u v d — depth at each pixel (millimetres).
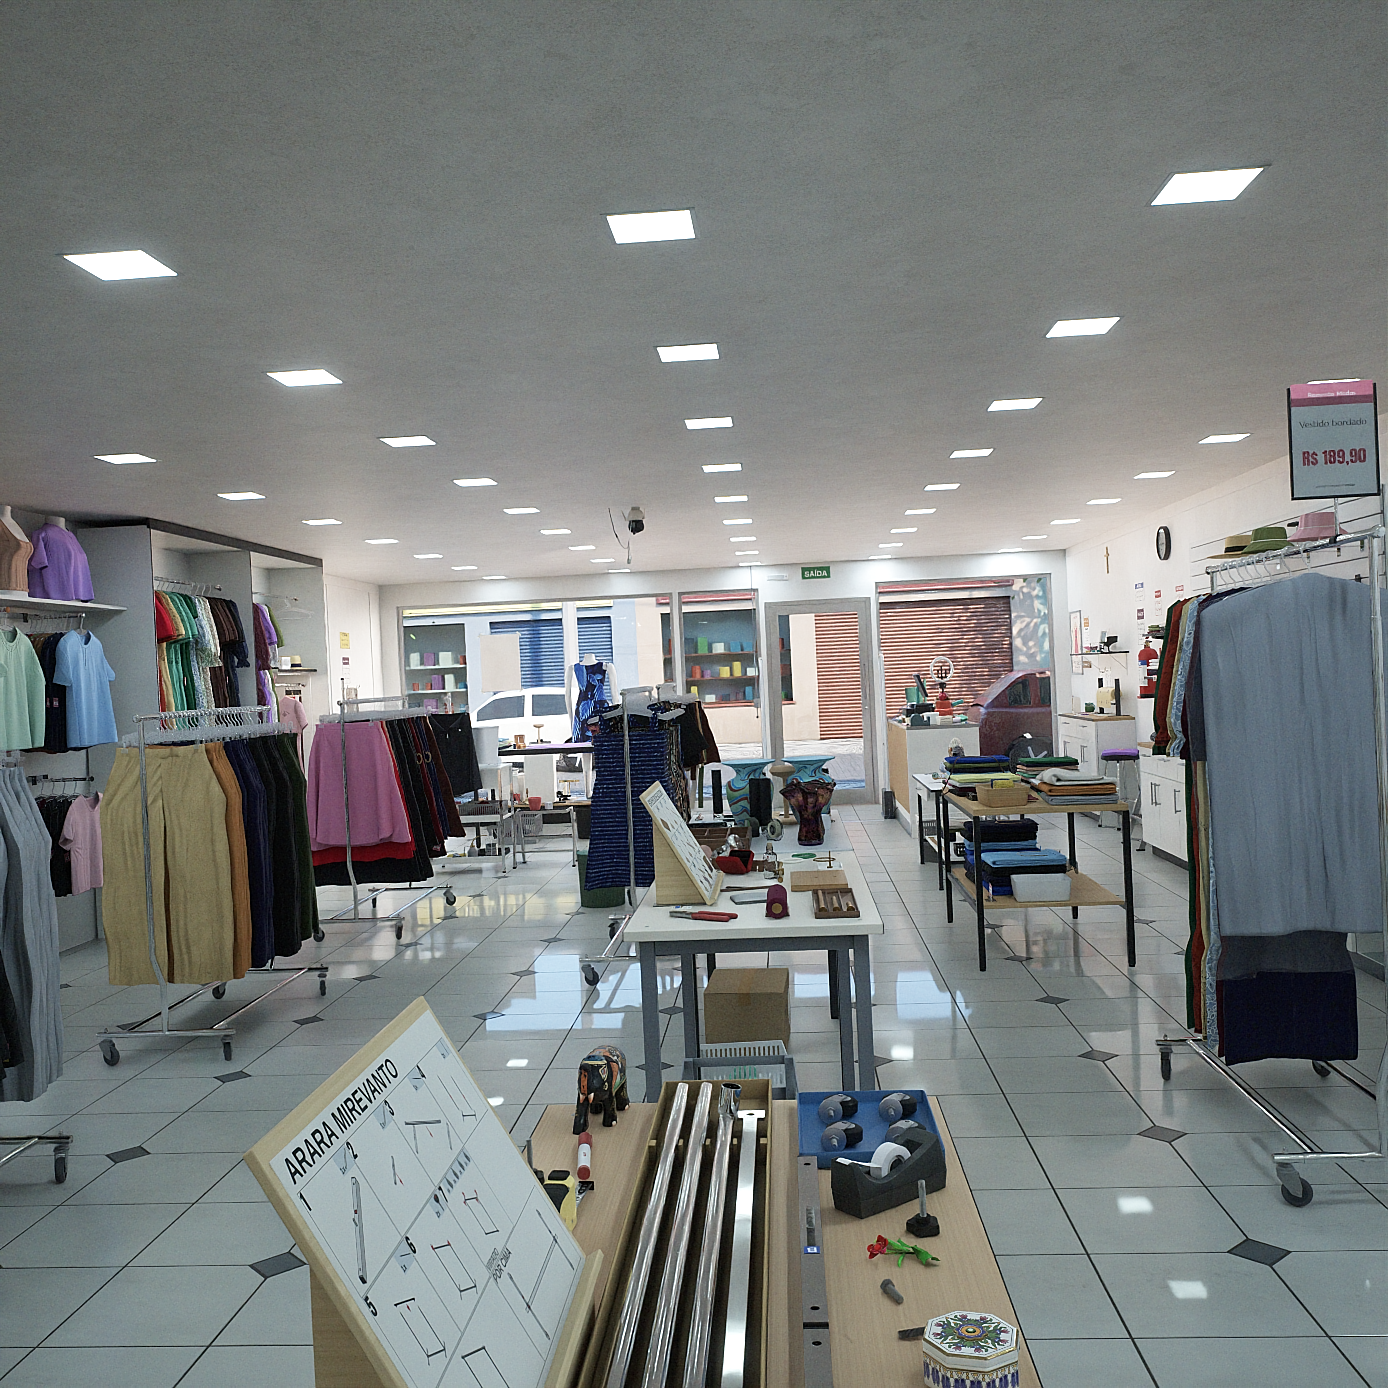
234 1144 4221
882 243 3441
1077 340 4598
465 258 3404
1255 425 6528
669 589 13793
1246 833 3668
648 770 6153
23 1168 4091
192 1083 4909
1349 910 3624
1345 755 3637
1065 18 2274
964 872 7097
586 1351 1286
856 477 7680
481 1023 5587
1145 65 2470
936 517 9993
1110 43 2375
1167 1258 3124
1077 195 3150
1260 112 2712
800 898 3365
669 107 2556
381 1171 1066
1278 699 3669
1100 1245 3210
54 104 2421
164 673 8206
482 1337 1057
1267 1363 2645
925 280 3791
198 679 8636
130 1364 2854
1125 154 2906
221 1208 3698
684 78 2435
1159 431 6572
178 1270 3311
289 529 8878
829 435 6249
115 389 4657
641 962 3067
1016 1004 5484
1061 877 6304
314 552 10418
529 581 13903
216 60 2282
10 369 4312
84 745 7292
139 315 3774
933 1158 1632
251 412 5142
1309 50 2440
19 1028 3816
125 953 5257
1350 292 4136
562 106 2529
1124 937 6685
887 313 4128
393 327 4024
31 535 7346
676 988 6042
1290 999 3955
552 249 3366
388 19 2170
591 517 8994
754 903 3321
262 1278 3243
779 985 5000
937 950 6584
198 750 5234
